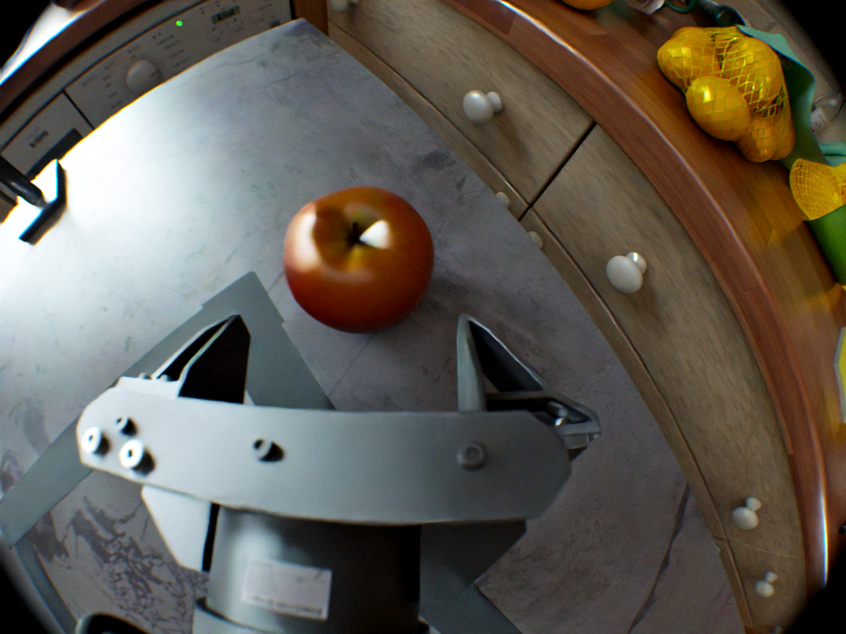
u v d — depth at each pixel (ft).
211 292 0.589
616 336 1.221
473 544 0.236
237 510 0.210
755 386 0.697
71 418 0.479
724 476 0.945
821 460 0.457
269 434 0.191
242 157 0.664
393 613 0.188
